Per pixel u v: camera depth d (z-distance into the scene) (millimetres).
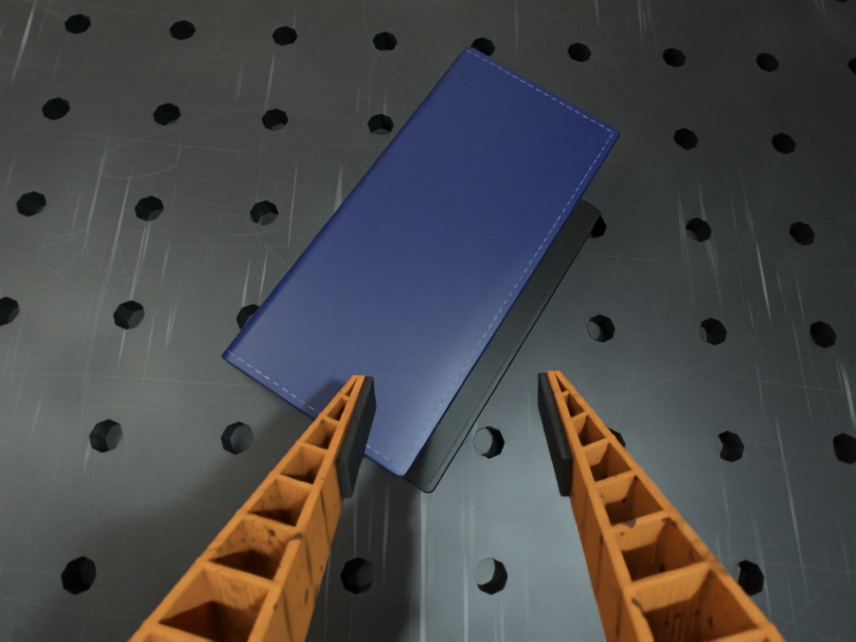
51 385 212
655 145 262
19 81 252
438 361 169
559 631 197
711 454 220
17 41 258
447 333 172
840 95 277
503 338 225
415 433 162
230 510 203
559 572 203
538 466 214
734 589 65
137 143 246
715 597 68
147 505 202
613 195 252
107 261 229
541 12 282
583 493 87
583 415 104
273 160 247
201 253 232
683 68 277
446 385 167
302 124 254
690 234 262
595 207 246
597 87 270
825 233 253
